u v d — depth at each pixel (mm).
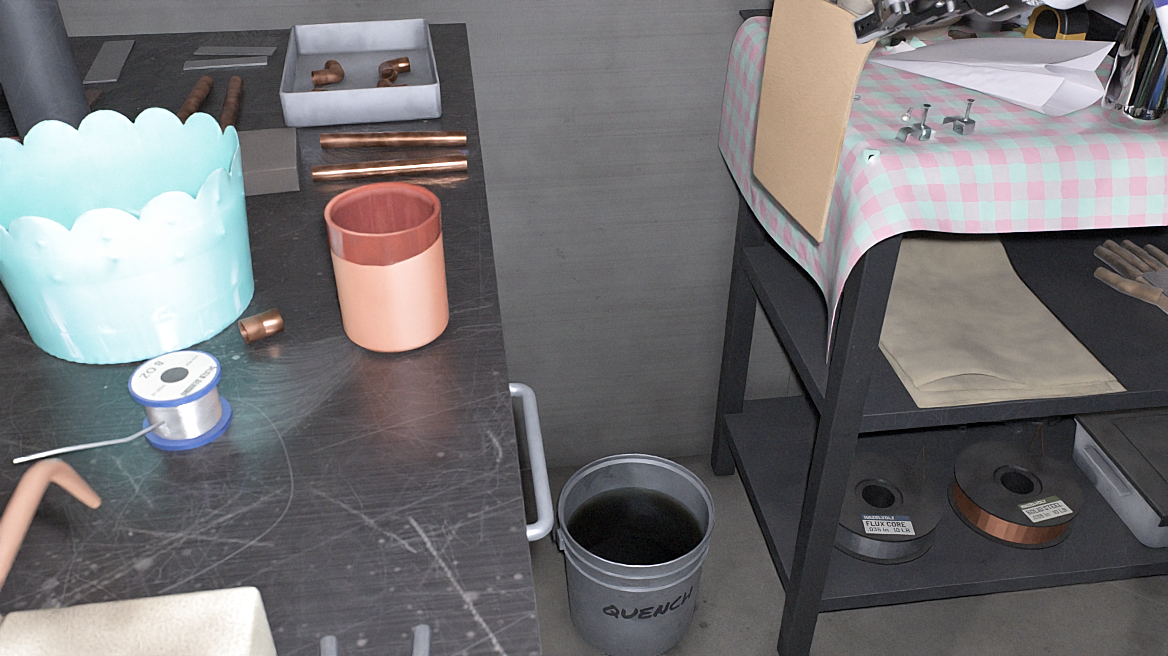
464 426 647
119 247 647
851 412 1243
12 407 660
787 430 1777
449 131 1012
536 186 1565
